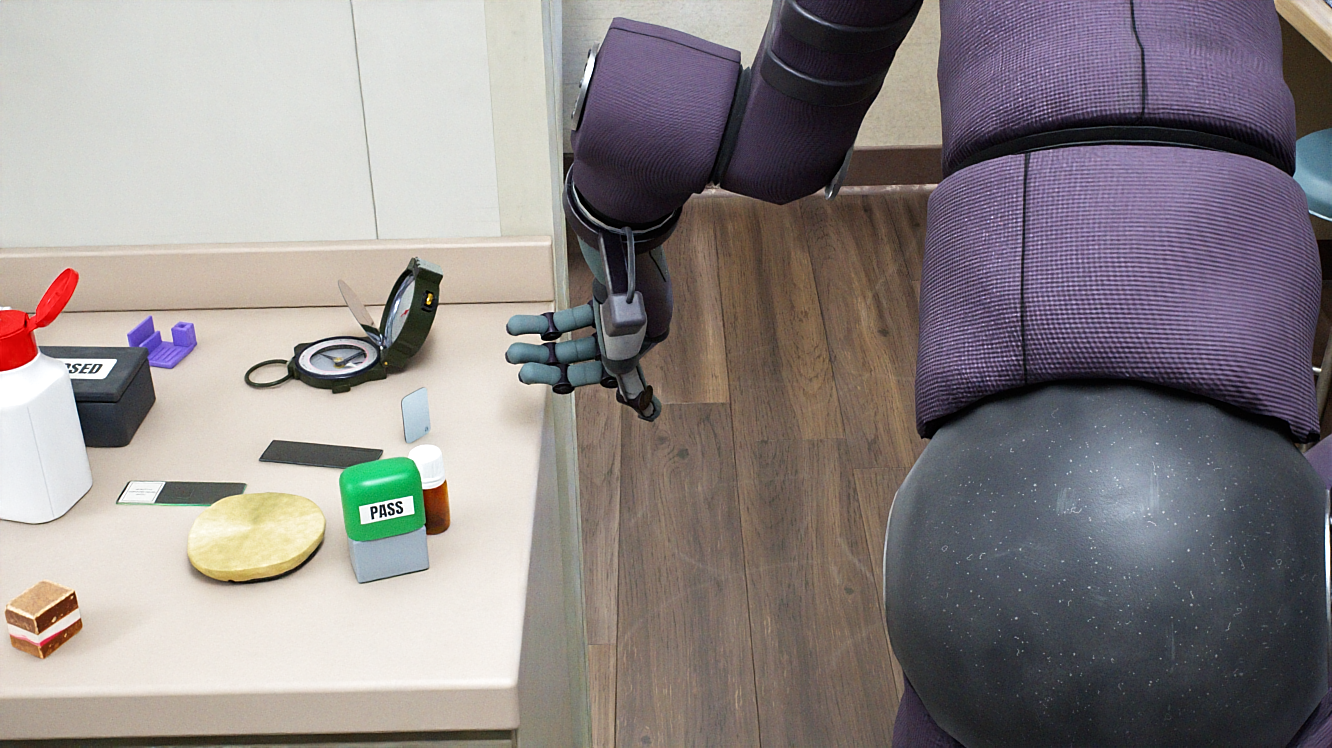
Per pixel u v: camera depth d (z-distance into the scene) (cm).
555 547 128.7
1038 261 41.4
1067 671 38.9
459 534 100.3
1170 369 40.5
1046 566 38.9
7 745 93.1
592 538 247.6
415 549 96.2
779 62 77.0
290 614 93.9
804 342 298.3
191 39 117.8
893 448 267.2
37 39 117.8
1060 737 39.7
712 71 82.1
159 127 121.0
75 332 123.9
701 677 219.8
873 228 339.2
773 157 81.5
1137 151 41.3
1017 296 41.6
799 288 316.8
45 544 100.4
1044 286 41.2
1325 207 243.3
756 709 214.1
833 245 332.8
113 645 91.9
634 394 102.0
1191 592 38.2
